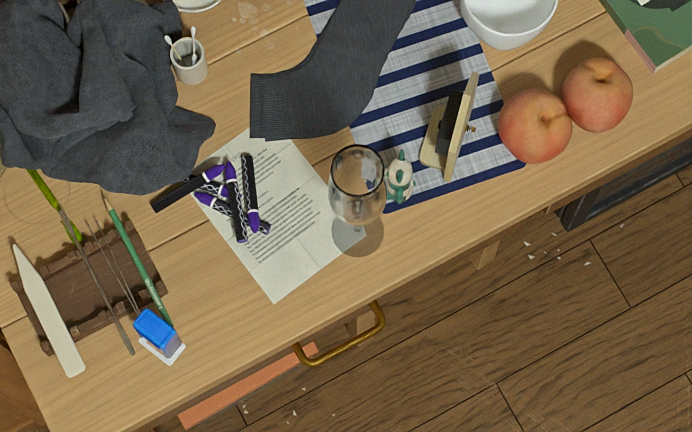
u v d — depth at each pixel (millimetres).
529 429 2343
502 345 2381
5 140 1614
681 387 2359
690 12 1706
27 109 1616
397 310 2399
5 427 2200
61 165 1665
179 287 1641
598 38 1719
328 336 2388
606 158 1678
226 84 1708
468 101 1541
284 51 1719
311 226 1659
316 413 2353
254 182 1658
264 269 1645
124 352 1621
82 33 1645
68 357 1593
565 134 1623
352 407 2355
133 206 1668
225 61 1716
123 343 1624
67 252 1654
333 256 1649
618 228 2433
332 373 2371
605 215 2440
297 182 1673
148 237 1658
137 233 1651
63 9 1704
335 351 1702
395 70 1708
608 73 1634
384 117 1692
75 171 1650
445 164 1667
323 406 2356
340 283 1641
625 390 2359
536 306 2398
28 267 1622
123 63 1661
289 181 1673
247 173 1660
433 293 2406
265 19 1730
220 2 1737
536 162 1641
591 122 1634
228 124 1694
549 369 2369
